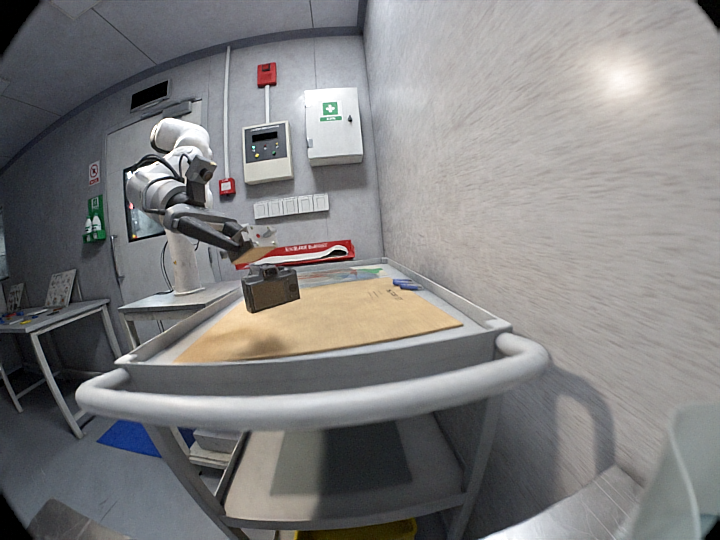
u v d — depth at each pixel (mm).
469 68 299
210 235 236
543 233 238
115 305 1240
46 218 998
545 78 175
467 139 364
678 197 86
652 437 97
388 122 891
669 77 61
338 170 1298
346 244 1378
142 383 201
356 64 1180
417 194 679
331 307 442
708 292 70
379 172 1247
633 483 92
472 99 319
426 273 688
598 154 147
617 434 132
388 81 783
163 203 257
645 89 83
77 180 1020
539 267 251
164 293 771
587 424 171
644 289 123
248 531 545
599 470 141
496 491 326
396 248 1057
